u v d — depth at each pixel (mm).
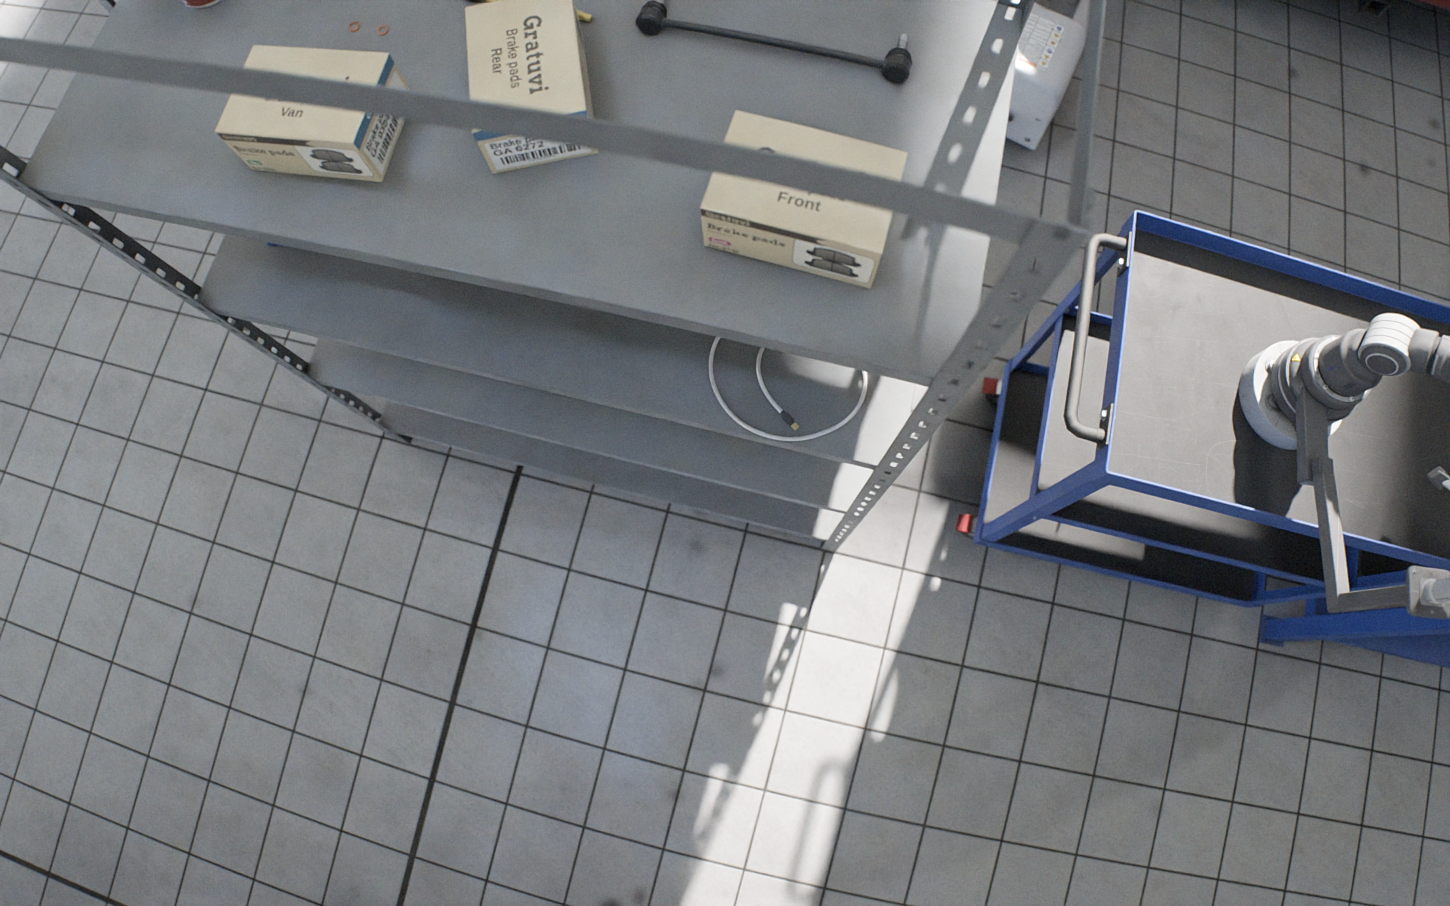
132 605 2012
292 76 526
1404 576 1354
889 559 2040
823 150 773
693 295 822
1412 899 1815
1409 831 1856
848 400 1193
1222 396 1240
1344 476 1209
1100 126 2330
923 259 831
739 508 1929
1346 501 1199
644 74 886
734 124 780
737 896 1856
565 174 856
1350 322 1271
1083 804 1895
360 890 1851
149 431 2125
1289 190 2288
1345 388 1060
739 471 1559
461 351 1214
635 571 2036
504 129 544
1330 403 1090
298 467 2099
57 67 572
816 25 901
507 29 811
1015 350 2163
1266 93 2370
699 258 832
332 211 850
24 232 2282
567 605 2017
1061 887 1849
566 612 2013
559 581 2031
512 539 2055
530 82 795
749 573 2034
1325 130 2340
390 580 2030
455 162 862
